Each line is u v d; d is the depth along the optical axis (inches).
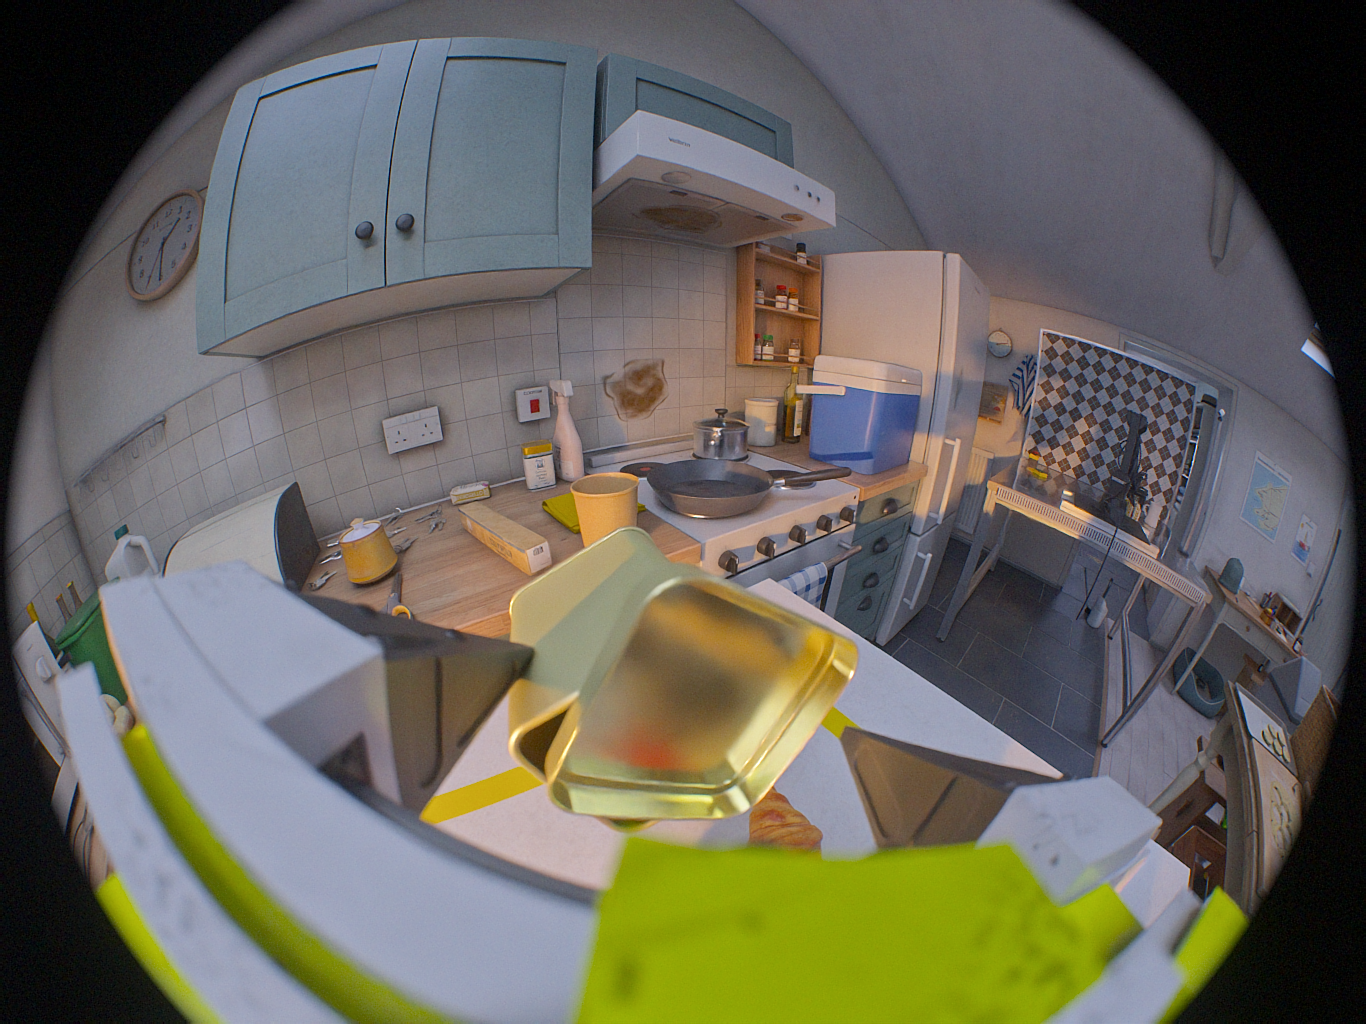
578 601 4.59
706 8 15.47
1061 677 51.55
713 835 11.43
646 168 18.92
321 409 24.18
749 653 3.69
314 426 24.31
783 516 31.33
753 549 30.71
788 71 27.71
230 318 9.52
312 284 12.88
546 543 23.02
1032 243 42.30
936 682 56.97
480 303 29.74
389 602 19.07
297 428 23.16
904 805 2.49
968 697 52.78
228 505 19.99
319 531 28.11
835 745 14.53
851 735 3.81
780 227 30.61
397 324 25.60
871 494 39.01
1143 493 33.34
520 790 12.67
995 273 60.21
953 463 45.72
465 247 18.27
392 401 28.60
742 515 30.97
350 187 10.80
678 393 47.48
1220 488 25.85
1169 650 24.58
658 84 16.76
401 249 15.69
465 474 36.32
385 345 25.80
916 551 54.24
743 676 3.77
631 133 16.13
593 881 9.74
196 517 17.29
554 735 4.47
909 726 14.85
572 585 5.06
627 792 3.70
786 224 29.58
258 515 17.78
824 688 4.05
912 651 64.48
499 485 38.98
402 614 19.02
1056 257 40.38
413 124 10.26
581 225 21.88
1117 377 42.99
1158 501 41.36
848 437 41.54
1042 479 55.48
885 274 41.74
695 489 34.91
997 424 83.70
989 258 56.72
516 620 4.96
